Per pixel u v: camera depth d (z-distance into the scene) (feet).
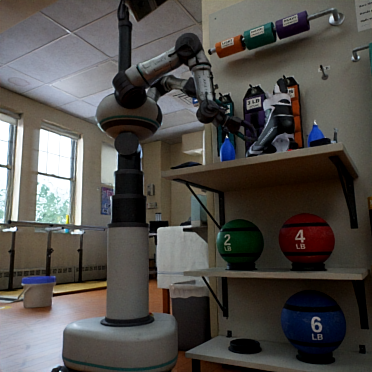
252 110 5.204
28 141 17.171
